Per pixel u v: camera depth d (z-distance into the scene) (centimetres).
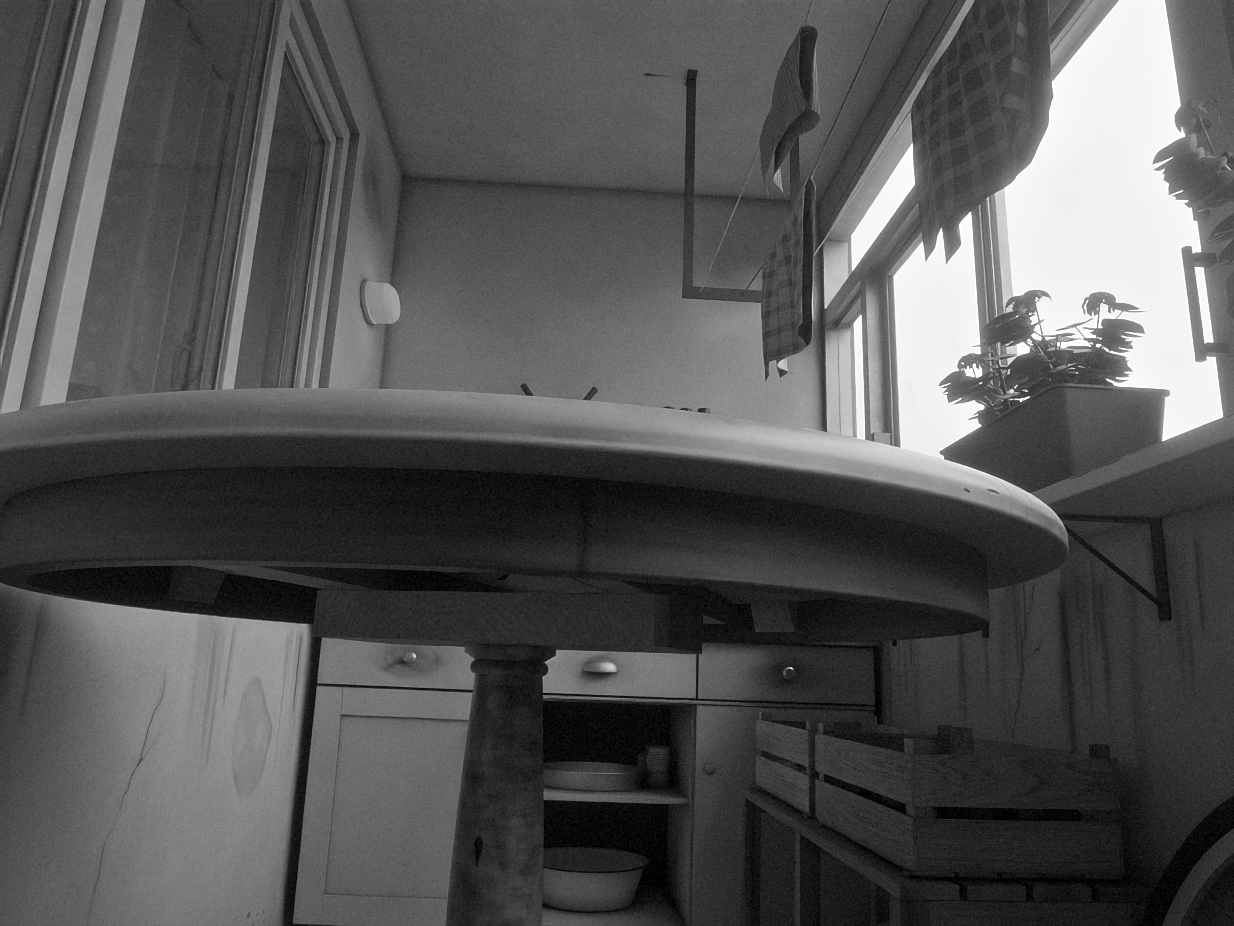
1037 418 129.8
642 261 325.4
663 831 280.0
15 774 109.6
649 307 321.3
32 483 61.5
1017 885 122.1
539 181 328.0
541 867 90.7
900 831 129.4
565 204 329.1
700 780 234.5
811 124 144.2
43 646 114.7
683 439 47.5
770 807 196.6
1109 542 143.3
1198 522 122.7
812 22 242.7
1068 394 124.4
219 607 117.5
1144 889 122.3
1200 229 127.2
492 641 87.6
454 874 89.0
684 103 279.9
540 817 91.5
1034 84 118.8
